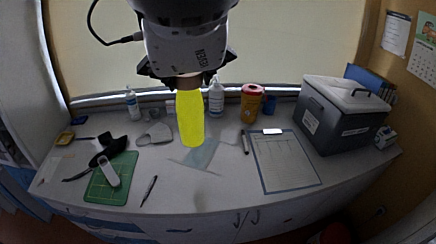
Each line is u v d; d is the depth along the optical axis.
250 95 0.648
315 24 0.657
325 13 0.618
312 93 0.610
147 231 0.558
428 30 0.260
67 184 0.401
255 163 0.556
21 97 0.349
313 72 0.830
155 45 0.143
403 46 0.492
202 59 0.189
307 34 0.691
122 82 0.719
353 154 0.575
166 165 0.535
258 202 0.433
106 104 0.791
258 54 0.739
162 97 0.785
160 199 0.428
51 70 0.546
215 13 0.096
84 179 0.437
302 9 0.609
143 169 0.512
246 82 0.824
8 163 0.387
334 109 0.489
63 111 0.676
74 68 0.609
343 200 0.776
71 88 0.666
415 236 0.139
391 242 0.262
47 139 0.530
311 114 0.628
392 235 0.326
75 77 0.638
